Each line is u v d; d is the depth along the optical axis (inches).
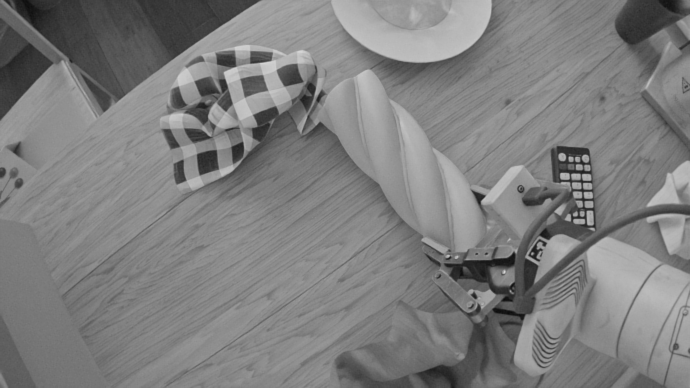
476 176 19.36
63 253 18.92
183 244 18.97
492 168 19.41
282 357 18.03
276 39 20.71
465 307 12.94
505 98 20.02
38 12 55.06
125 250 18.93
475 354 16.75
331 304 18.43
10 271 15.50
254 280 18.65
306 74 18.28
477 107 19.95
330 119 18.20
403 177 16.89
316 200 19.26
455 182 16.68
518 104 19.96
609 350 9.38
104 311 18.40
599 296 9.53
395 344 15.22
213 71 19.30
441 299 18.40
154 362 17.98
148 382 17.79
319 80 18.20
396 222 19.04
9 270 15.46
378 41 19.90
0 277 14.57
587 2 21.09
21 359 12.78
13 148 31.43
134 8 54.28
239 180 19.46
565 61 20.38
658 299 8.29
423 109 19.95
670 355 7.56
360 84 17.47
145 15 54.01
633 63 20.39
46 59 53.32
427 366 15.22
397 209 17.45
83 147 19.89
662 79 19.47
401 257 18.76
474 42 19.72
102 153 19.81
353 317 18.32
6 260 15.61
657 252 18.51
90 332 18.21
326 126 18.73
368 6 20.56
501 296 13.02
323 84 20.24
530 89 20.10
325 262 18.76
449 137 19.70
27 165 30.06
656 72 19.61
